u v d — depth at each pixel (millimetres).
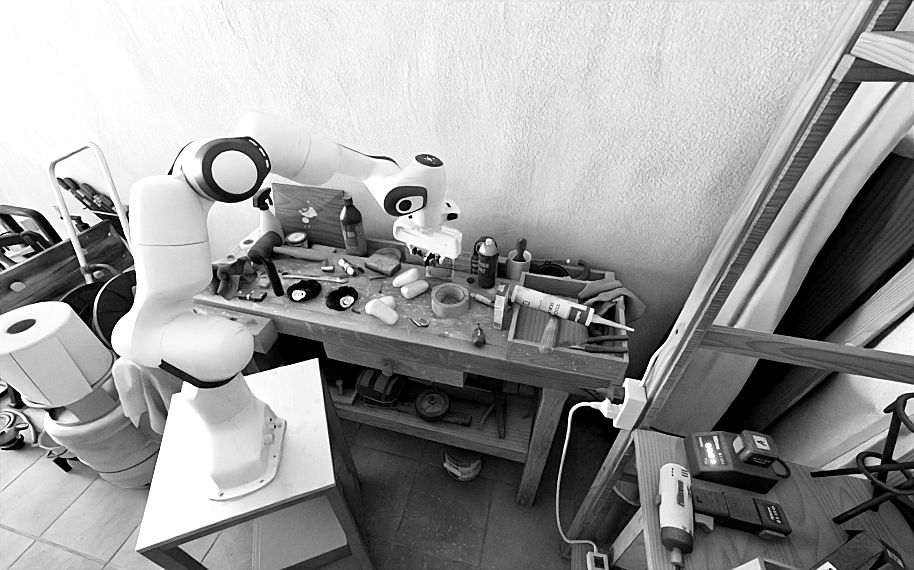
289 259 1399
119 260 1903
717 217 1140
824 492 722
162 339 678
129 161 1638
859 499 713
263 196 1412
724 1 859
